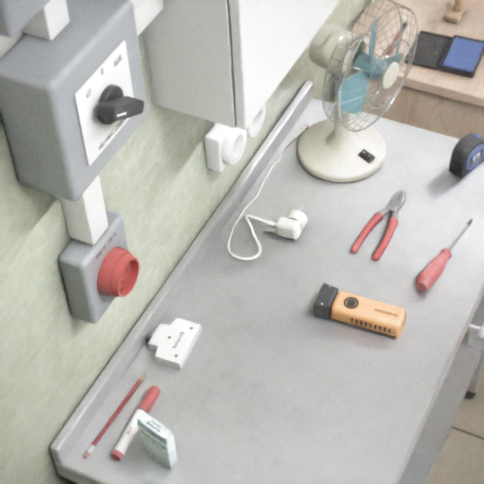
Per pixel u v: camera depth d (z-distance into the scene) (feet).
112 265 4.973
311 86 7.196
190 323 5.961
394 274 6.224
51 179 4.270
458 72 7.333
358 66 6.265
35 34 4.085
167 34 4.914
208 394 5.711
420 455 7.452
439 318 5.997
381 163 6.808
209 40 4.822
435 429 7.587
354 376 5.755
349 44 6.238
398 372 5.762
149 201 5.590
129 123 4.518
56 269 4.914
